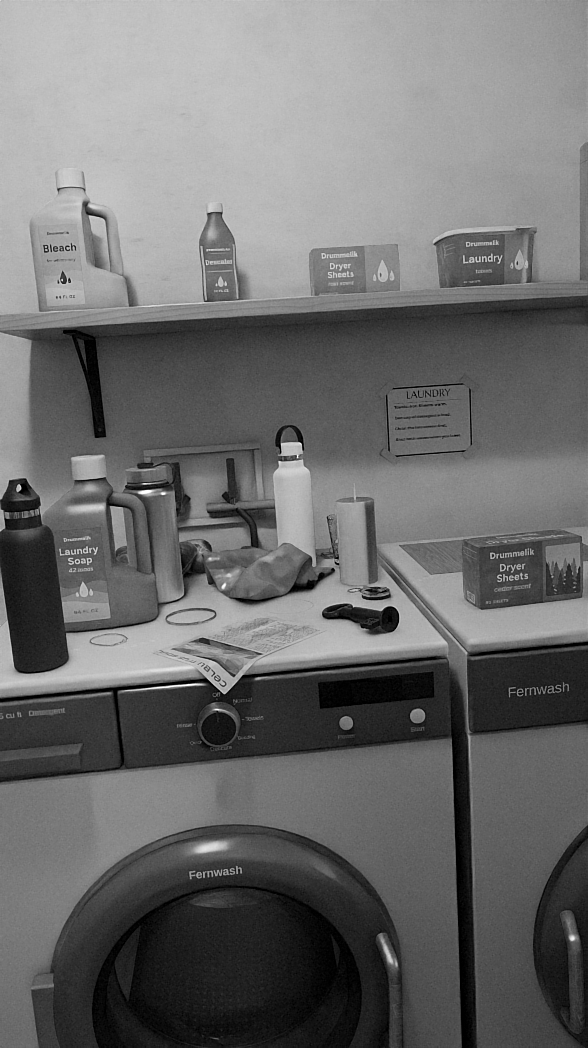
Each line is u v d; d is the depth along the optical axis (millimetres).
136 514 1223
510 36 1622
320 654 1037
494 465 1779
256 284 1663
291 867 1038
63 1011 1044
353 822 1083
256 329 1680
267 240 1650
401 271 1685
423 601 1287
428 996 1143
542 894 1132
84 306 1462
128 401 1682
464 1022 1239
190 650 1083
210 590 1401
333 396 1719
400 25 1600
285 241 1653
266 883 1038
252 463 1726
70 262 1446
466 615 1157
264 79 1594
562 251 1709
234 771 1054
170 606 1314
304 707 1043
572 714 1080
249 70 1589
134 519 1226
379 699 1049
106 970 1056
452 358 1728
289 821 1074
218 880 1030
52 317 1382
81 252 1445
